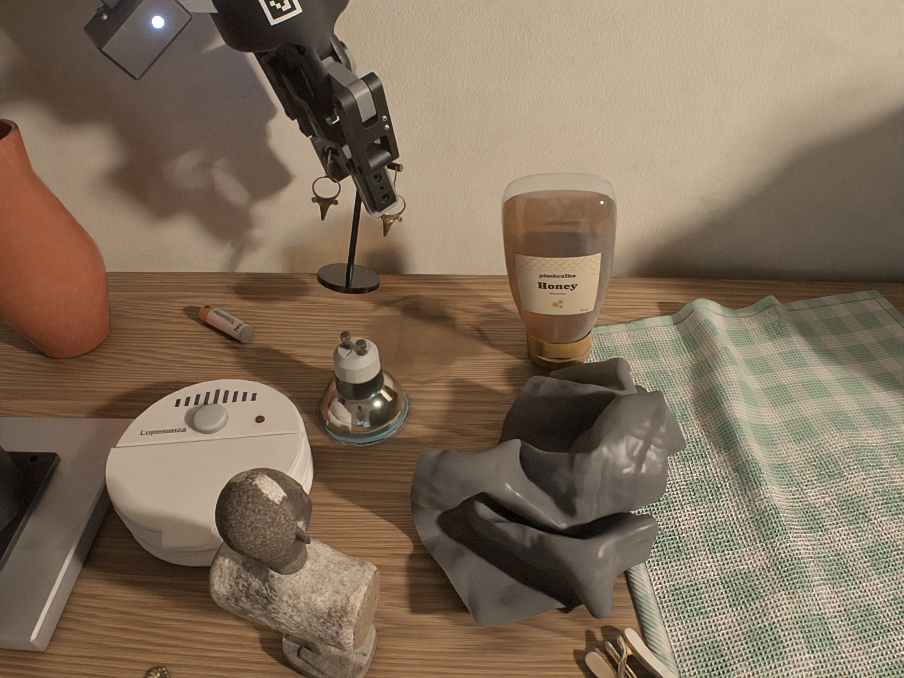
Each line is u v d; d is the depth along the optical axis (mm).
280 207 522
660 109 452
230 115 468
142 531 324
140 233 544
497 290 524
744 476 373
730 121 456
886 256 530
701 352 455
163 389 445
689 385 437
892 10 396
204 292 527
